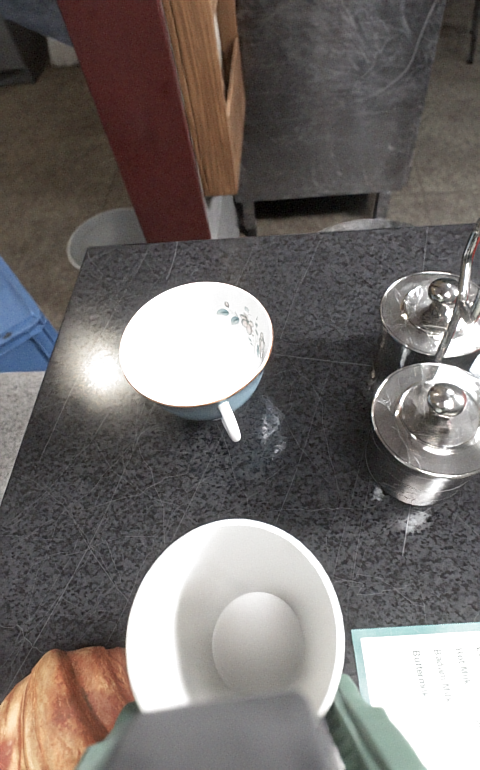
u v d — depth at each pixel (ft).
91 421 1.133
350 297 1.257
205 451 1.053
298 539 0.924
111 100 2.541
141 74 2.422
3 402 2.387
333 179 4.398
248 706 0.233
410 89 3.691
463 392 0.758
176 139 2.715
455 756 0.716
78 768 0.403
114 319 1.312
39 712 0.697
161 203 3.099
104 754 0.421
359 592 0.859
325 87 3.706
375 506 0.942
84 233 4.341
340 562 0.891
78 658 0.772
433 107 6.093
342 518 0.937
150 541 0.955
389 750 0.371
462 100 6.105
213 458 1.042
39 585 0.932
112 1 2.158
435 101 6.166
